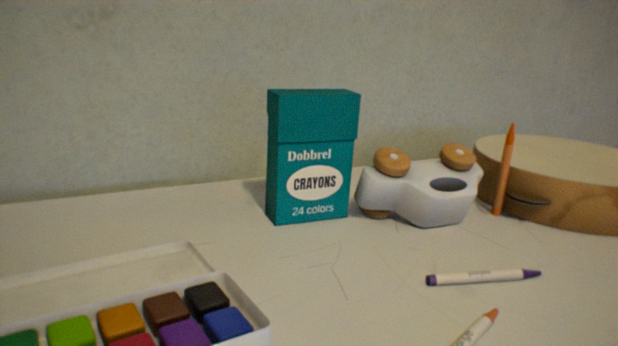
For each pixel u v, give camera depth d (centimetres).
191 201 46.2
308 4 53.8
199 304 28.0
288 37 53.9
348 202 44.2
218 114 52.9
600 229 44.1
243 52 52.0
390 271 35.8
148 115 49.4
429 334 28.9
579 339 29.3
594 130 86.0
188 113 51.3
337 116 40.9
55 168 46.9
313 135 40.5
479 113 71.4
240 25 51.0
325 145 41.4
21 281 31.0
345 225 43.1
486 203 50.4
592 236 44.1
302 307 30.7
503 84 71.9
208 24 49.4
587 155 52.9
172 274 33.1
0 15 41.2
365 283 33.9
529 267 37.7
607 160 51.4
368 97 61.3
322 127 40.7
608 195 43.1
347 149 42.4
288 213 42.1
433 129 68.1
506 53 70.2
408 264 36.9
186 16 48.2
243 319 26.9
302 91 40.7
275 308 30.4
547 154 52.3
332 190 43.1
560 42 74.8
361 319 29.9
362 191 42.7
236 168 55.8
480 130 72.6
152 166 51.2
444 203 41.6
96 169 48.7
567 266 38.2
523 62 72.4
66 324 25.5
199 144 52.9
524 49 71.6
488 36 67.6
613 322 31.2
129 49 46.7
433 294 33.1
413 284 34.2
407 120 65.4
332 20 55.7
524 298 33.3
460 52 66.1
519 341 28.8
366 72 60.1
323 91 41.4
